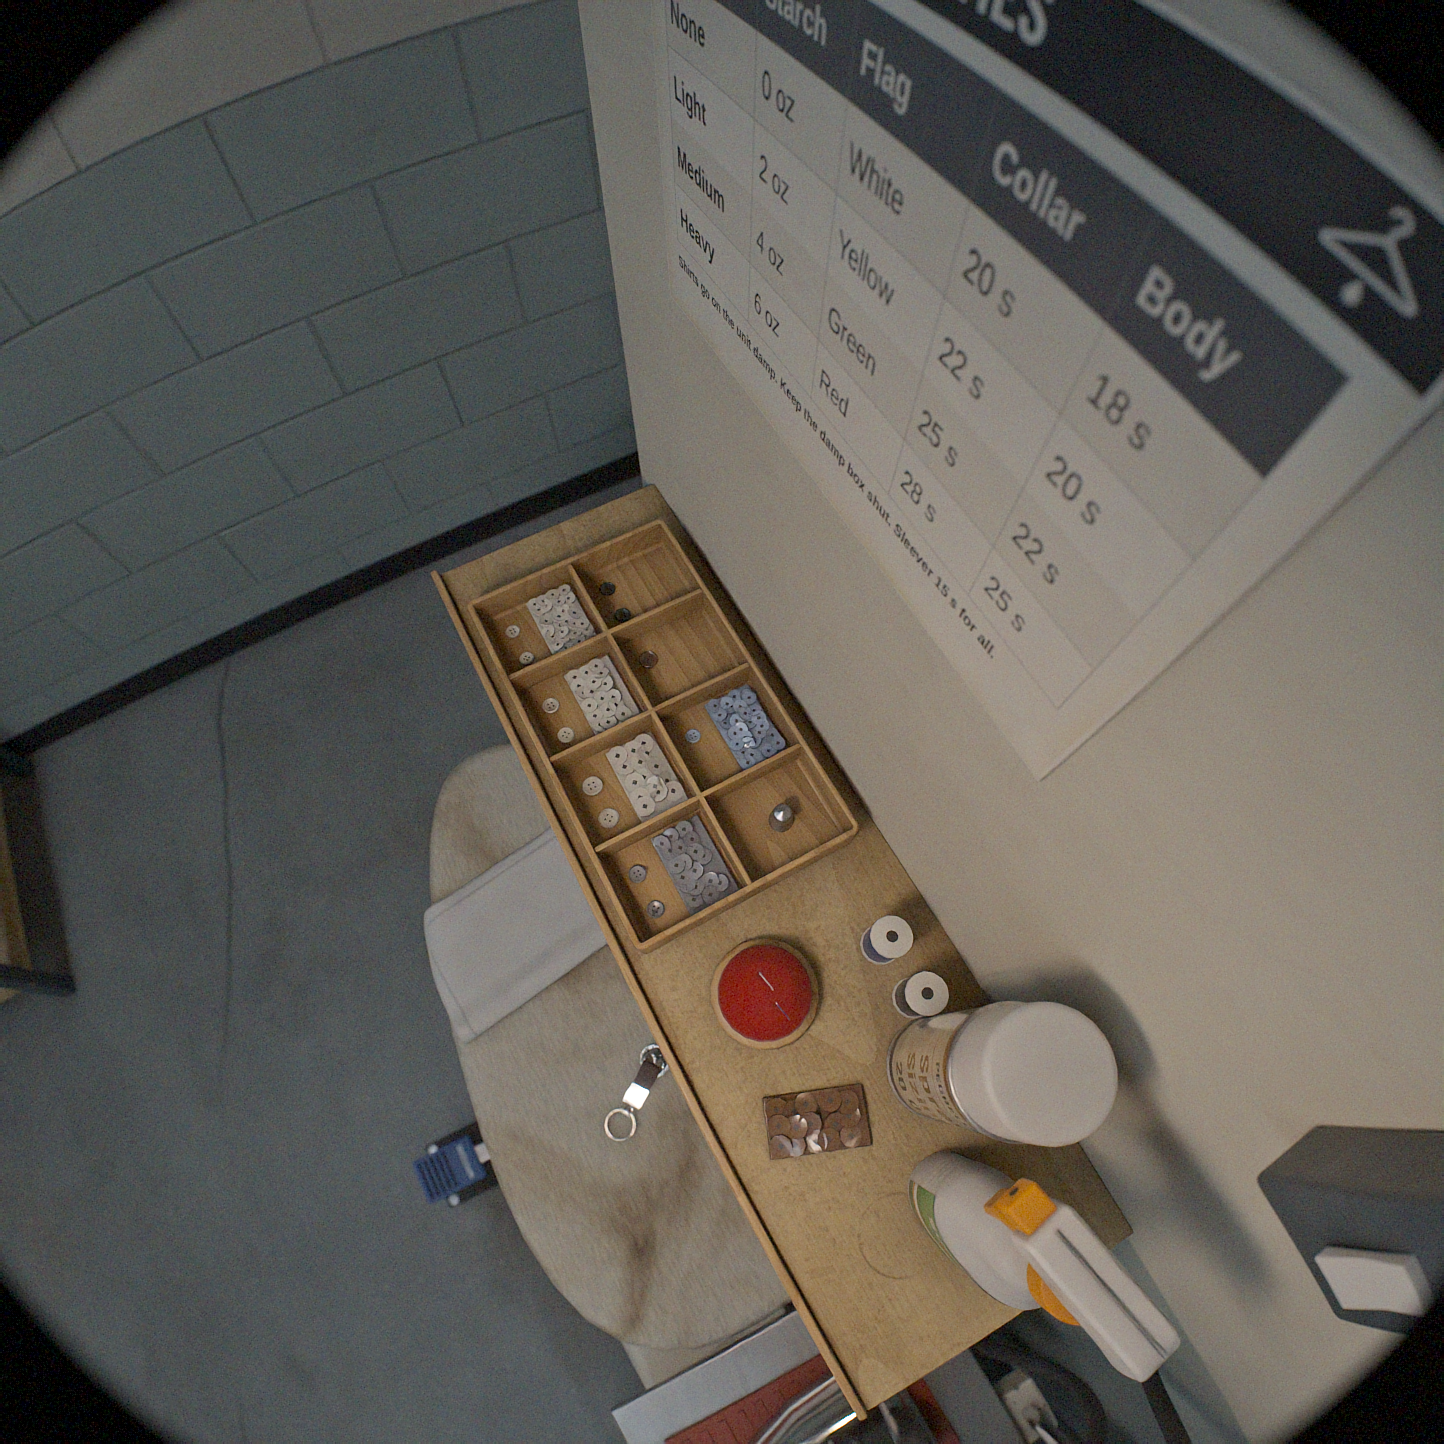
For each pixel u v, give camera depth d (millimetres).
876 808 554
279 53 1004
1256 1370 376
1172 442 191
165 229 1132
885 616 399
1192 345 172
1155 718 251
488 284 1531
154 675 1932
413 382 1638
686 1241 751
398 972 1711
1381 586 160
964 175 207
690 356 474
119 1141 1552
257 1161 1549
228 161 1099
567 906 878
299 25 983
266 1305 1437
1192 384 177
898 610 383
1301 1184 226
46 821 1839
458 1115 1597
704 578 653
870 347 292
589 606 610
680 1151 784
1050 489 241
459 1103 1607
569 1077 812
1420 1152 195
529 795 933
